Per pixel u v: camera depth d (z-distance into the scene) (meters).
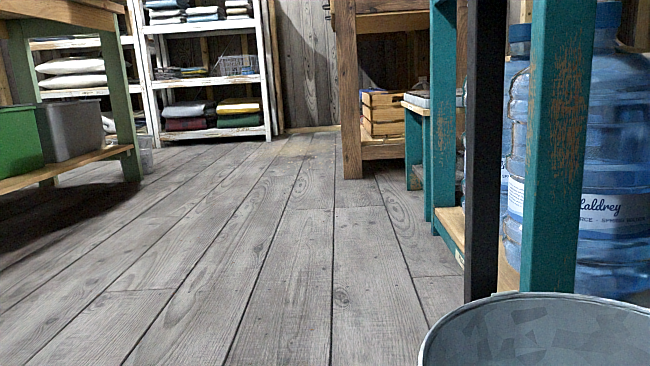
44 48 3.373
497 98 0.446
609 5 0.697
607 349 0.446
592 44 0.554
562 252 0.622
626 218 0.684
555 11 0.546
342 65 1.975
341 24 1.933
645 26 0.891
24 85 2.249
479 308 0.455
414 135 1.777
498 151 0.459
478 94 0.446
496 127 0.453
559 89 0.568
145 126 3.551
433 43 1.186
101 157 1.994
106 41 2.187
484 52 0.436
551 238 0.617
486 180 0.467
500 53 0.435
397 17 2.050
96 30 2.177
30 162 1.684
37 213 1.848
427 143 1.382
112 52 2.199
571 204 0.605
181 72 3.454
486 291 0.498
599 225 0.694
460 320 0.442
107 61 2.210
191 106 3.525
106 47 2.194
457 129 2.033
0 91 3.918
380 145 2.066
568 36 0.552
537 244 0.620
